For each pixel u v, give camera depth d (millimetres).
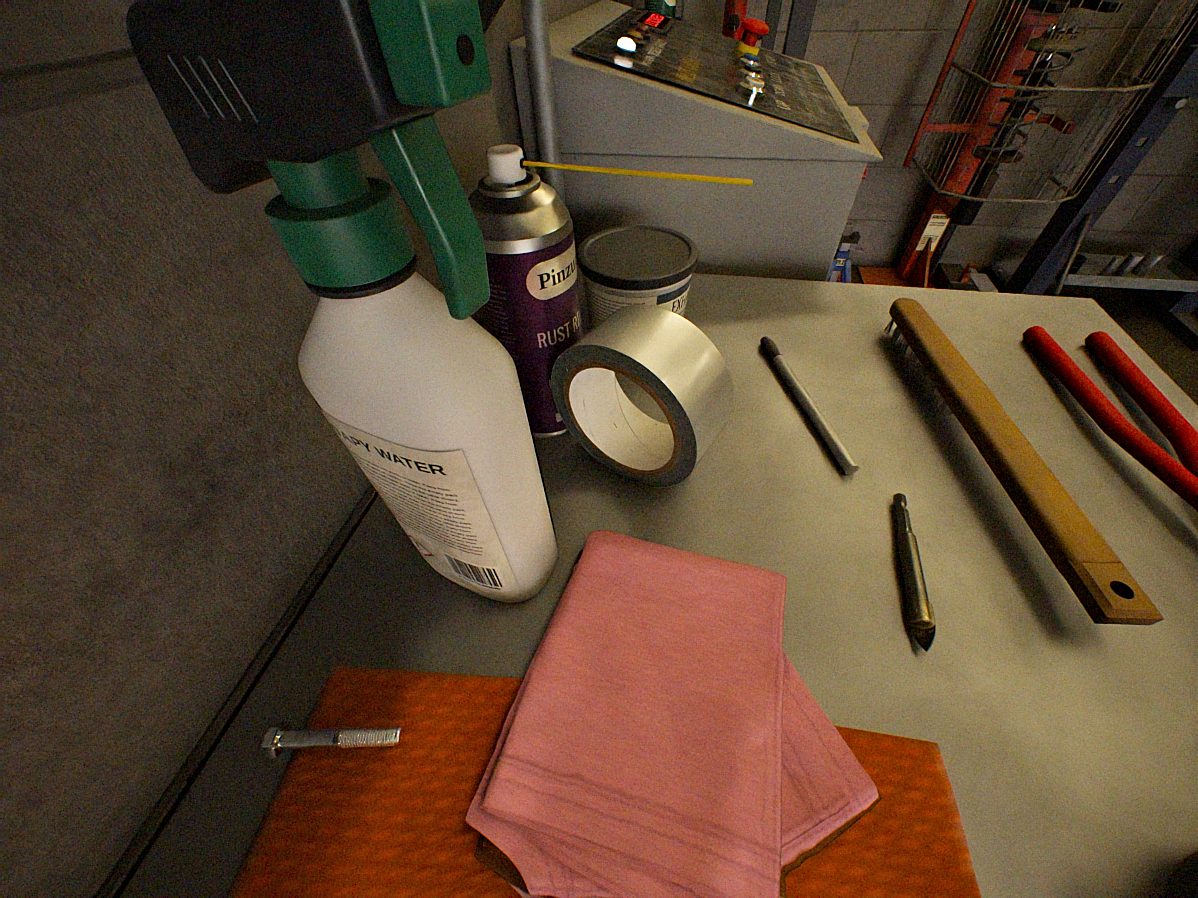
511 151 226
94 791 173
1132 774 198
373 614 255
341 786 202
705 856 170
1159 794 193
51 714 158
